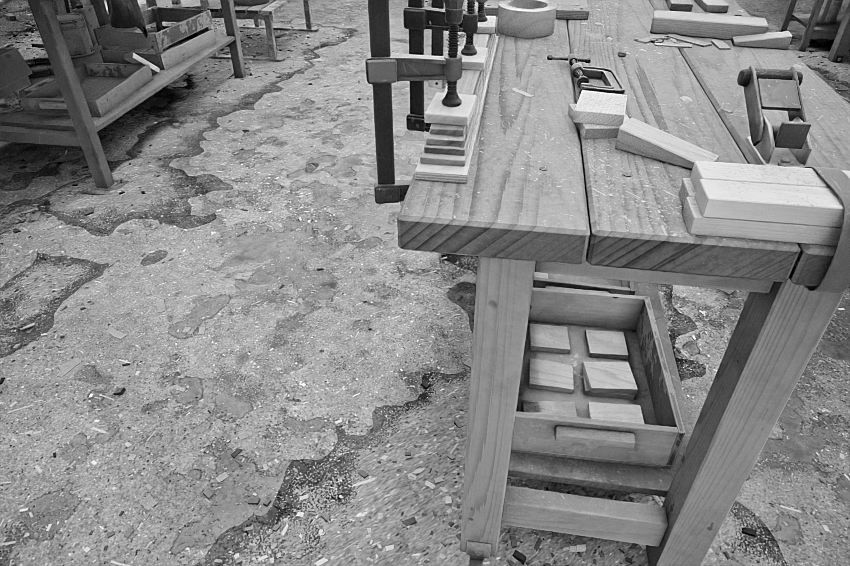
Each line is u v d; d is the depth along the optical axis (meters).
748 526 1.197
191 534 1.183
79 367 1.551
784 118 0.809
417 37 0.865
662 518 1.025
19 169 2.460
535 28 1.111
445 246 0.614
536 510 1.050
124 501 1.241
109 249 1.989
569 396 1.210
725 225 0.564
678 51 1.056
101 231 2.079
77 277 1.859
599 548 1.141
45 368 1.548
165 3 4.840
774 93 0.722
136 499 1.245
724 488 0.912
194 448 1.348
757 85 0.731
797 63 1.001
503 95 0.879
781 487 1.268
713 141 0.749
